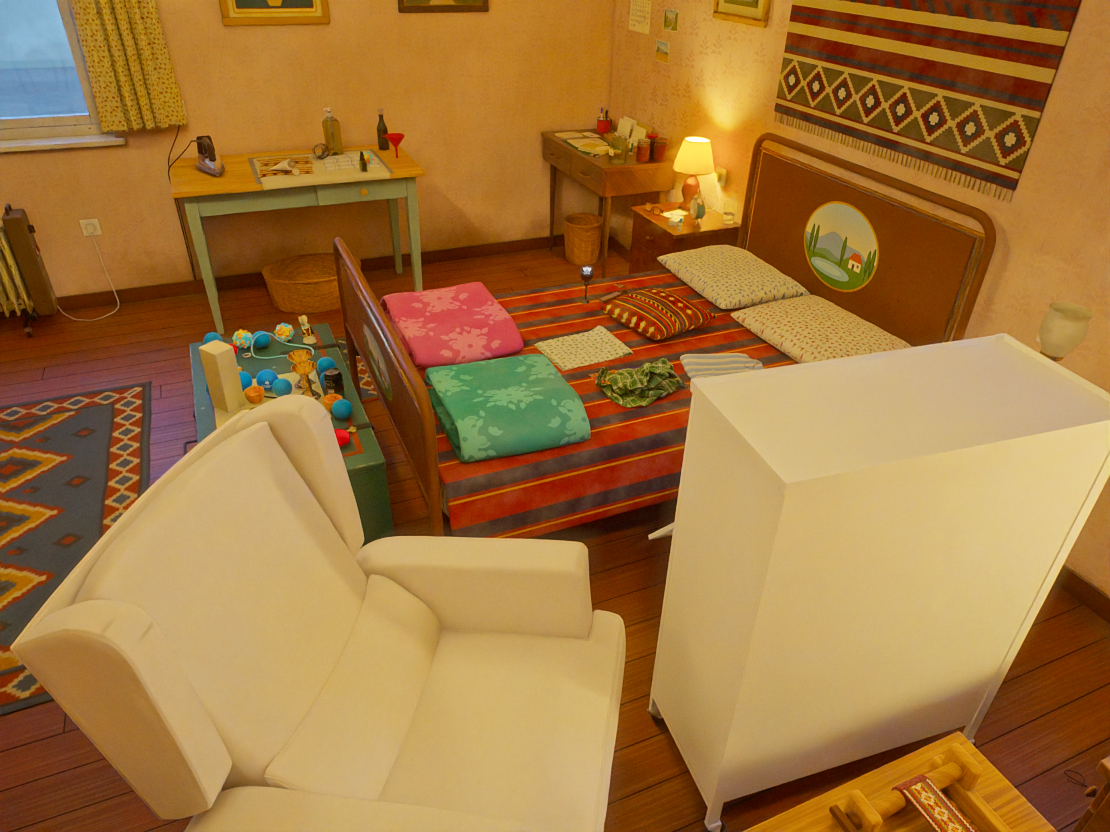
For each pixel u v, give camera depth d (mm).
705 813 1933
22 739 2049
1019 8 2378
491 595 1750
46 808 1895
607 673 1710
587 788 1479
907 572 1539
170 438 3227
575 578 1697
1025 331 2584
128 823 1870
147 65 3680
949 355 1705
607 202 4274
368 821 1236
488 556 1750
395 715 1554
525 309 3216
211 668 1289
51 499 2869
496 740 1551
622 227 5048
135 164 3999
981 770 1147
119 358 3783
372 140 4416
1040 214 2456
